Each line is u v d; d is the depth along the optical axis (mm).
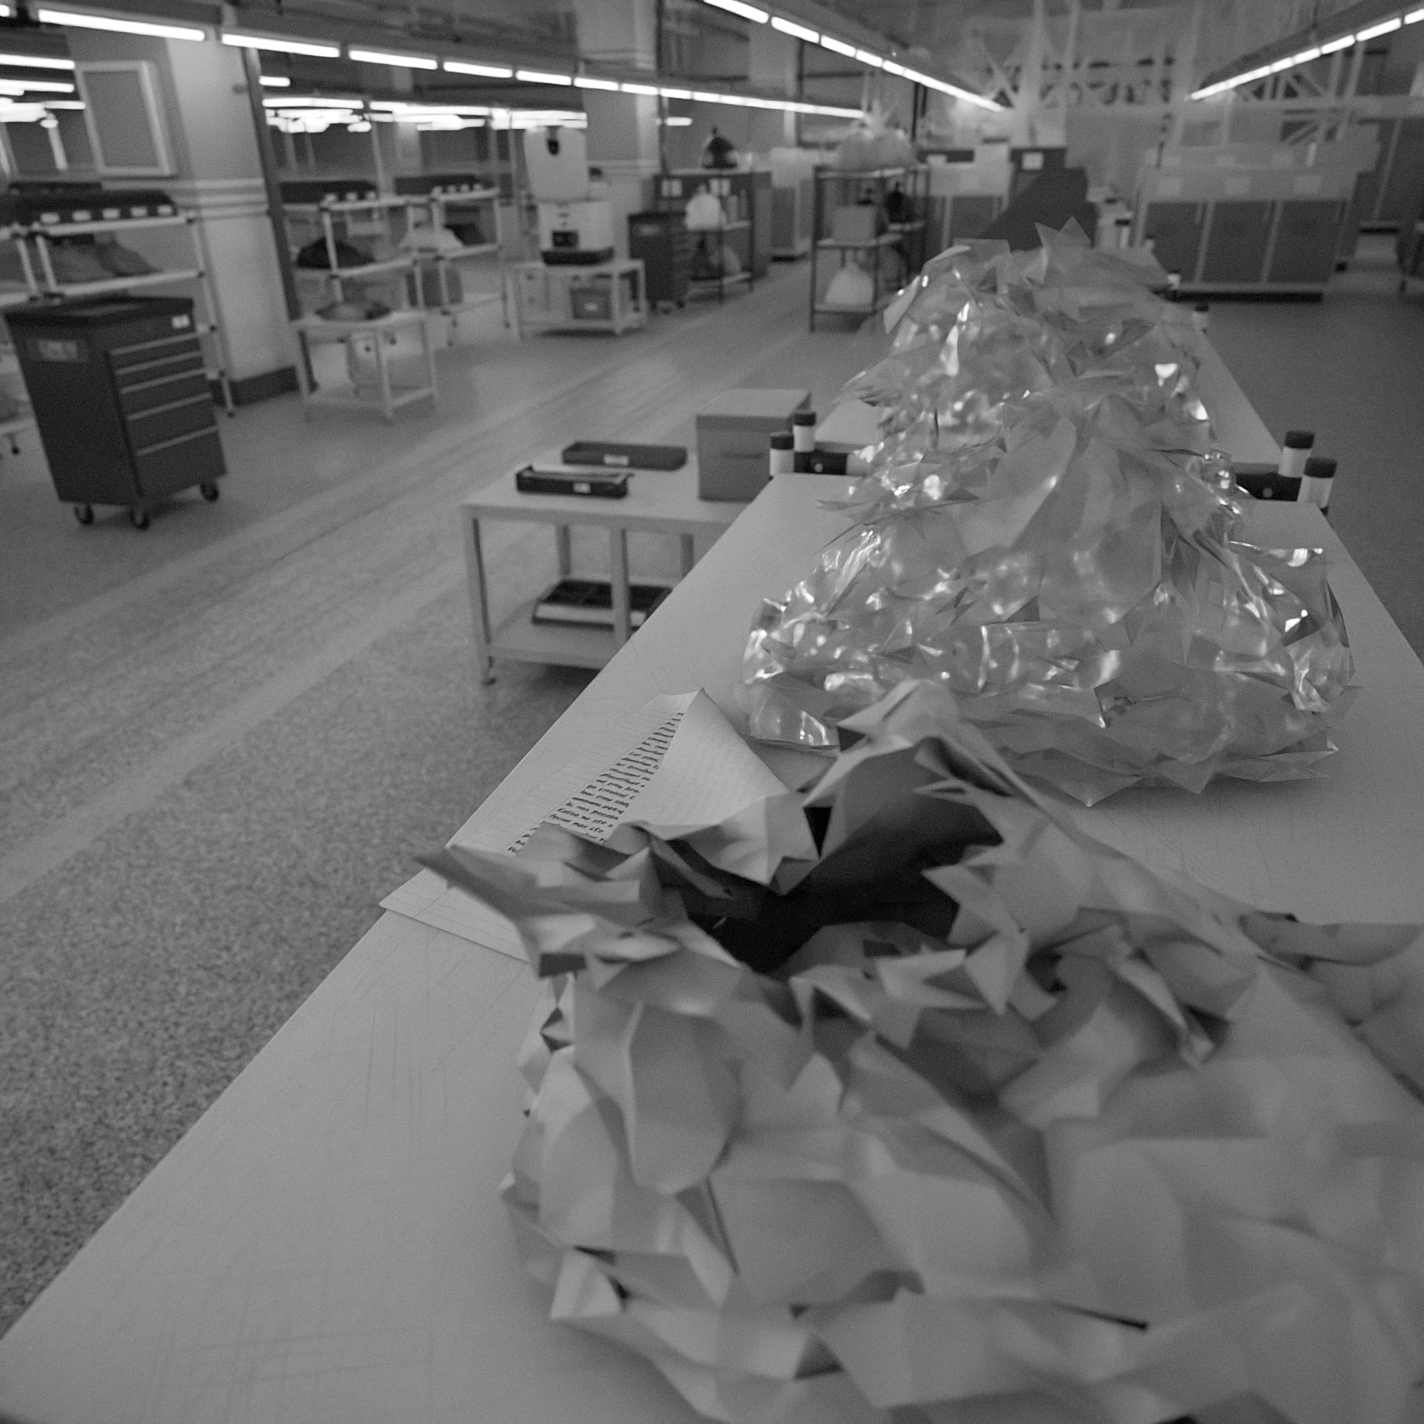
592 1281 353
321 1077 466
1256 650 839
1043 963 374
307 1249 393
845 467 1429
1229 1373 298
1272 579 972
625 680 809
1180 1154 320
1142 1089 338
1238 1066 332
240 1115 448
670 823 634
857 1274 329
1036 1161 332
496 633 3655
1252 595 939
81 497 5122
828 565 1024
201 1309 374
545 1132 362
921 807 440
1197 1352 302
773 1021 325
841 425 1536
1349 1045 340
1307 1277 301
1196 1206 317
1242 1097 324
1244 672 805
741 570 1016
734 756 673
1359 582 962
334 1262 389
